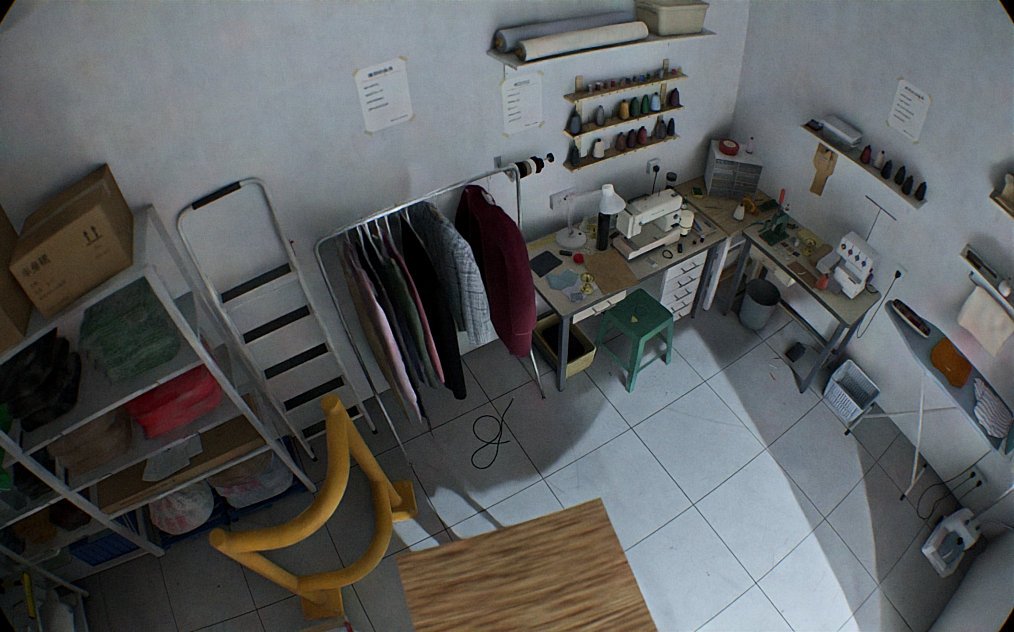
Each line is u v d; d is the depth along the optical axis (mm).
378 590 2390
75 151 1347
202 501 2534
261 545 1573
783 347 3275
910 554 2155
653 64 2535
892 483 2495
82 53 1136
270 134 1816
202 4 1312
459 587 1474
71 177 1394
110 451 1835
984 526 2055
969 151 1666
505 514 2669
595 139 2718
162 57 1354
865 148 2194
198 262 1938
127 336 1597
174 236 1844
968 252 1784
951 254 2012
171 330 1751
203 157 1712
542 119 2457
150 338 1674
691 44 2552
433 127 2193
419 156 2261
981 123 1524
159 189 1677
